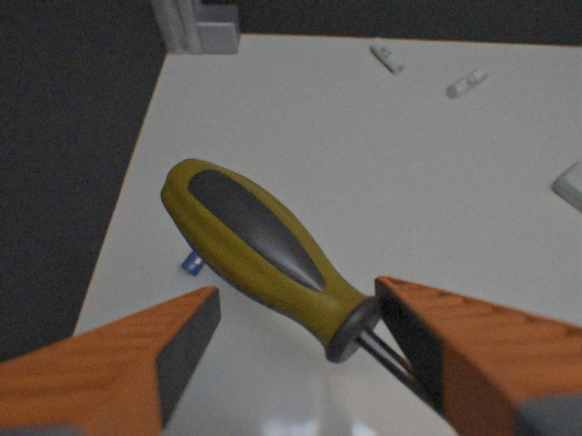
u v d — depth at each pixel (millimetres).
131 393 64
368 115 371
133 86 337
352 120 367
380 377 249
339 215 312
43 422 59
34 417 59
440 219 311
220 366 252
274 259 117
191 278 283
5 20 190
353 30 425
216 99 380
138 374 67
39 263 224
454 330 77
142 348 78
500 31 418
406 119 369
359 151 347
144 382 69
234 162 339
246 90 387
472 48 427
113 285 279
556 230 307
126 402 62
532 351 67
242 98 381
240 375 249
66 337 253
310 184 328
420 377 87
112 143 304
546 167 341
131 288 278
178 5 367
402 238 302
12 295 203
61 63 236
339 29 425
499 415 54
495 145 353
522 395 51
